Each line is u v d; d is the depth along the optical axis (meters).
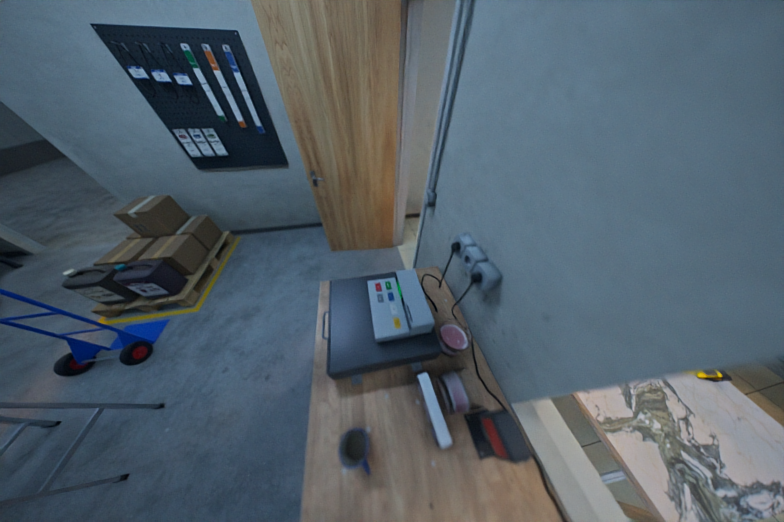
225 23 1.429
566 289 0.408
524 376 0.560
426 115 2.114
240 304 1.957
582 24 0.322
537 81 0.408
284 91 1.318
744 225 0.210
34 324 1.778
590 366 0.382
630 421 0.789
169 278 1.788
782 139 0.186
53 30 1.319
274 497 1.078
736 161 0.209
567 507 0.484
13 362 1.549
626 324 0.319
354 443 0.558
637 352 0.310
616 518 0.473
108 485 1.101
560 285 0.419
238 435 1.258
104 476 1.125
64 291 2.042
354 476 0.517
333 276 2.239
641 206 0.284
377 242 2.498
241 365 1.555
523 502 0.489
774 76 0.186
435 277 1.012
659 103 0.255
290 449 1.215
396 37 1.186
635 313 0.306
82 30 1.340
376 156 1.698
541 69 0.397
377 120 1.499
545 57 0.386
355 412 0.614
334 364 0.614
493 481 0.514
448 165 0.829
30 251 2.401
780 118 0.186
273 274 2.249
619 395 0.853
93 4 1.277
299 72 1.257
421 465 0.533
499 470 0.528
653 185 0.270
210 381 1.473
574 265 0.386
